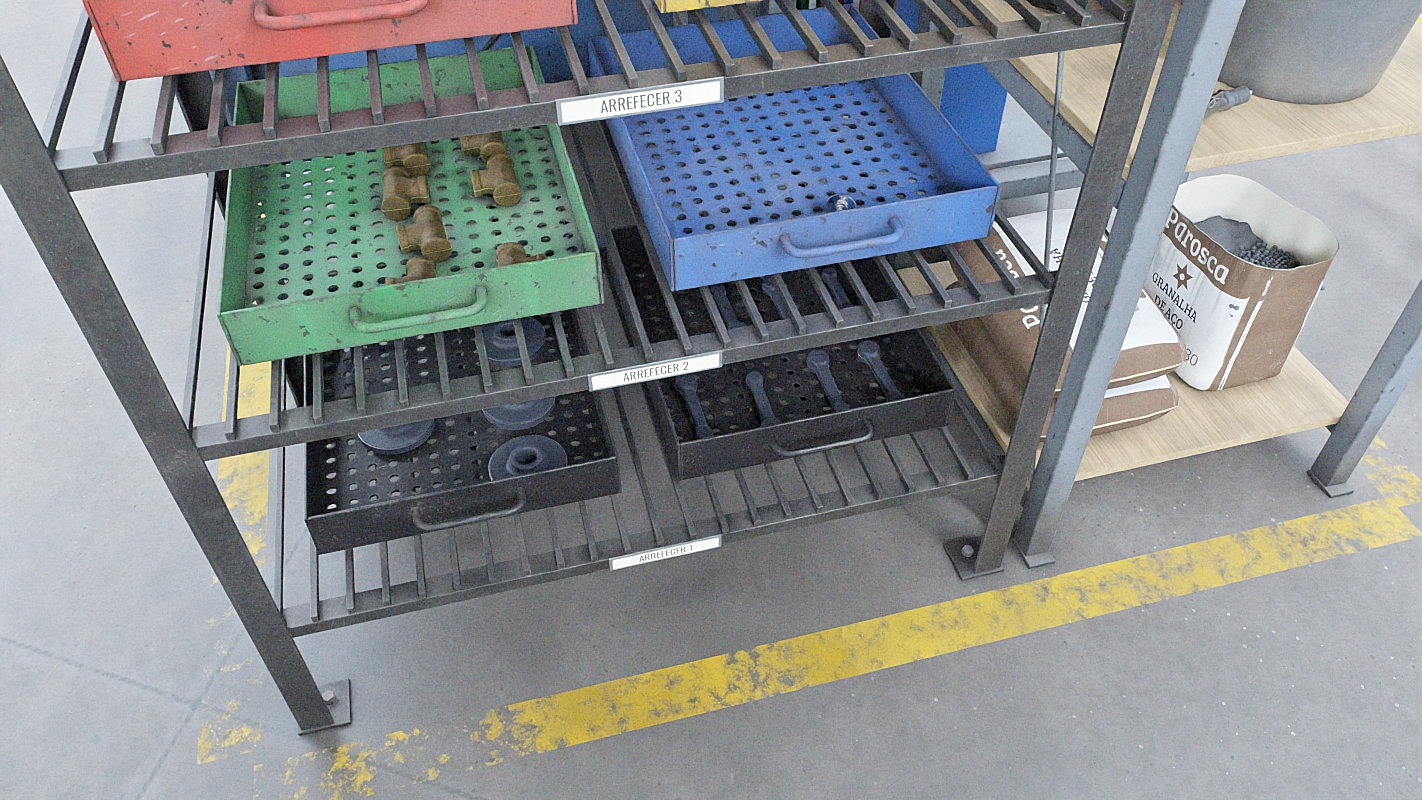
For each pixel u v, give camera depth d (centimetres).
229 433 99.9
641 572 151.8
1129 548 154.2
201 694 138.7
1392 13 112.4
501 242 117.5
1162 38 95.9
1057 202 215.0
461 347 150.2
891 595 148.8
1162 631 144.4
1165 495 161.1
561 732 134.5
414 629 145.4
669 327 152.9
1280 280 144.6
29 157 77.1
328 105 83.4
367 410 103.2
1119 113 100.5
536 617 146.6
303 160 129.6
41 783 130.3
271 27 80.0
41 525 158.5
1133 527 156.9
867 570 151.8
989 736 133.8
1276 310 149.1
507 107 84.7
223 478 164.8
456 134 85.1
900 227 111.3
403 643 143.9
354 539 124.9
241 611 116.3
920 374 144.4
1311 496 160.8
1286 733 133.8
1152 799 128.0
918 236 115.4
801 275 161.0
